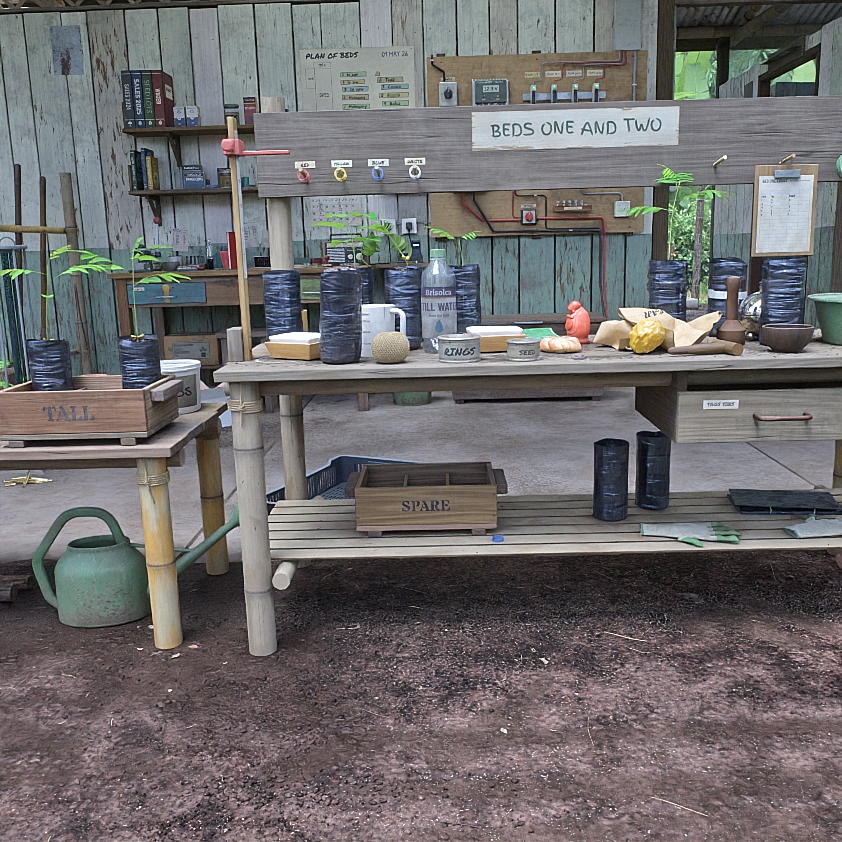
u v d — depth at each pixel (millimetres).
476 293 2012
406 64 4676
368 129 2032
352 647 1823
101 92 4737
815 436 1684
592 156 2036
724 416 1679
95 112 4764
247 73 4703
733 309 1812
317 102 4726
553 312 4950
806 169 1996
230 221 4872
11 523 2736
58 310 4995
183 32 4664
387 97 4714
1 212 4883
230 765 1410
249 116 4588
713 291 1979
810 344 1814
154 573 1803
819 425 1679
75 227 4793
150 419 1766
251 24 4650
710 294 1990
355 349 1701
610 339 1837
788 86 6511
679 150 2030
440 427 4007
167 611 1824
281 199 2092
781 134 2018
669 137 2024
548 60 4622
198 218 4871
